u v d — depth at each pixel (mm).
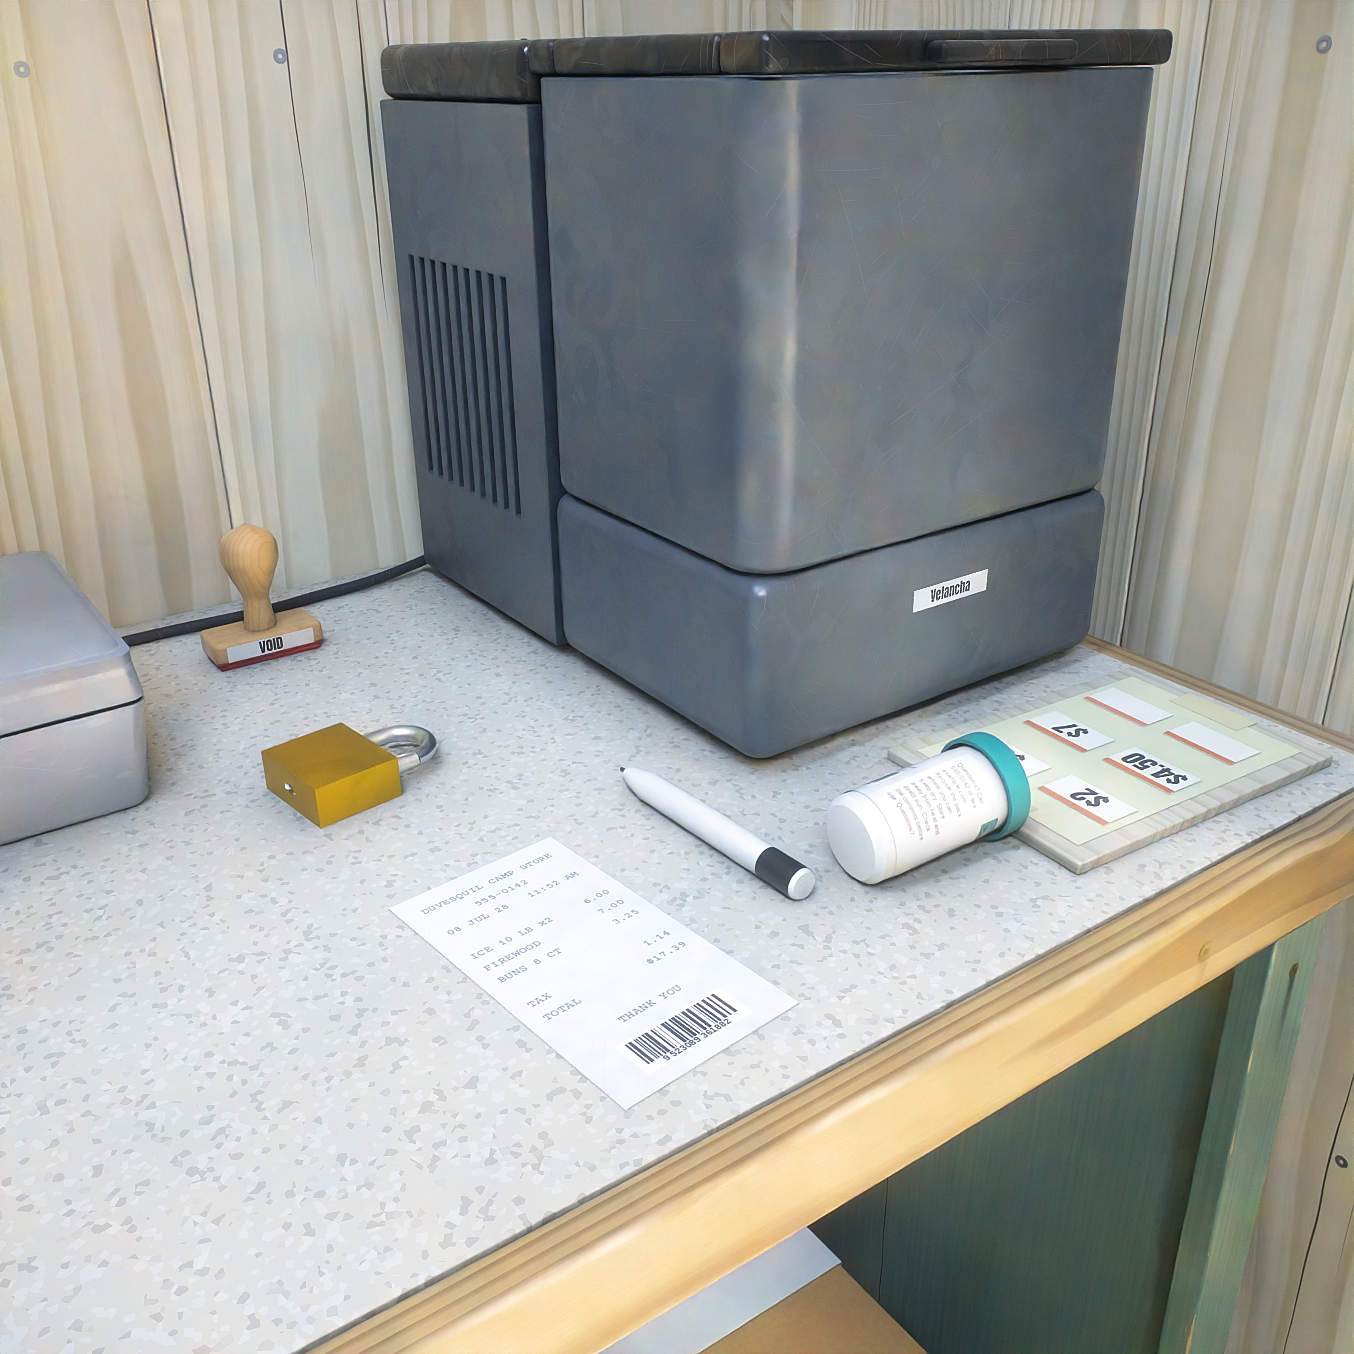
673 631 638
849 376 561
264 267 783
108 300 740
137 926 523
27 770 567
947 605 649
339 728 632
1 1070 449
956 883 541
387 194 810
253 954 505
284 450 827
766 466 558
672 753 646
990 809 544
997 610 673
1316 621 719
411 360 809
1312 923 660
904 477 601
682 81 527
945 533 638
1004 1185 908
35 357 729
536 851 567
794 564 581
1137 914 520
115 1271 373
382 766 600
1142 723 652
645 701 699
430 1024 467
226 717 689
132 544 793
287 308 799
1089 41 575
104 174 718
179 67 721
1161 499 781
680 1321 937
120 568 794
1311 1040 790
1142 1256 814
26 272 713
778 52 488
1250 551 741
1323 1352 842
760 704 601
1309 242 670
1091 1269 856
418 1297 364
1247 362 714
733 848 551
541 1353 379
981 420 618
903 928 514
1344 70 636
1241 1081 683
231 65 736
